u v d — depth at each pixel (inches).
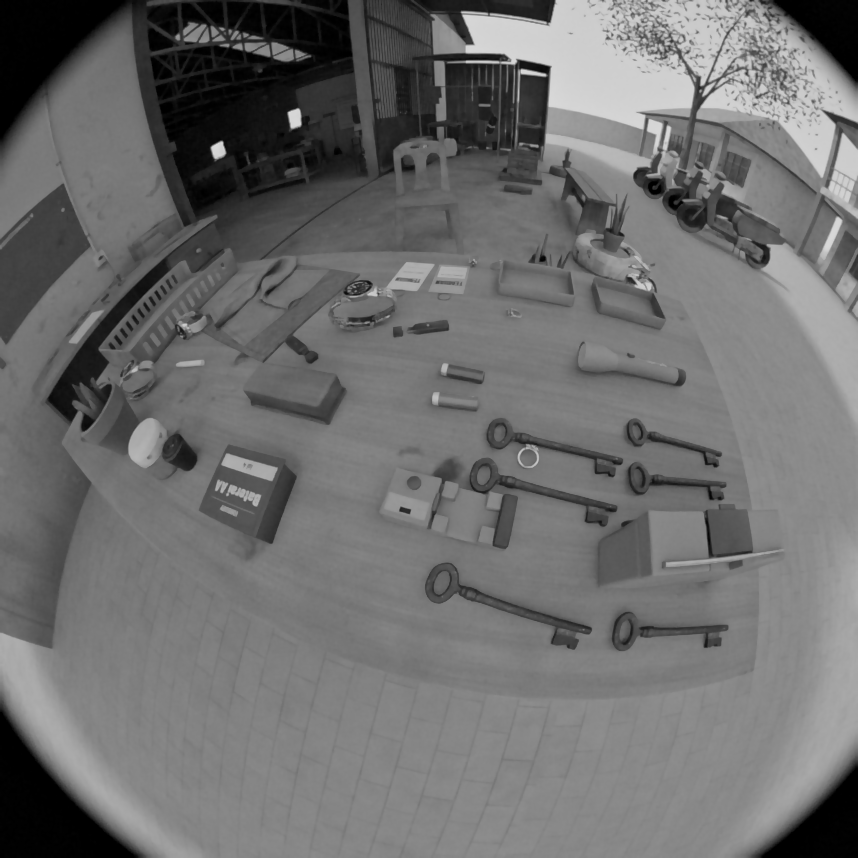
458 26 156.80
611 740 21.49
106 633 23.59
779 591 27.26
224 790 13.24
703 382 13.68
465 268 19.43
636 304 17.33
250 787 15.31
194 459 11.50
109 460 11.65
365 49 79.81
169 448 10.28
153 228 39.83
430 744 23.65
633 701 24.35
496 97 181.89
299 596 8.80
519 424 12.45
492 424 12.07
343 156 242.05
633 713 23.27
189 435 12.57
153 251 41.71
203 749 17.31
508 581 9.14
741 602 7.34
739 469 10.65
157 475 10.66
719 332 63.97
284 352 15.44
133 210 36.22
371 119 122.41
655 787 14.32
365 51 80.99
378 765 21.45
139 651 24.24
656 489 10.56
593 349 13.00
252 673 27.23
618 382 13.64
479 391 13.44
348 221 103.08
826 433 43.59
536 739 23.33
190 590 32.72
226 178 226.15
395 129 147.49
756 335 65.26
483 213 101.31
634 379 13.75
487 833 14.19
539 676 7.29
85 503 38.28
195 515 10.23
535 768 20.69
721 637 6.65
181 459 10.60
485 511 10.12
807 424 45.79
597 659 7.38
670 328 16.23
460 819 16.12
